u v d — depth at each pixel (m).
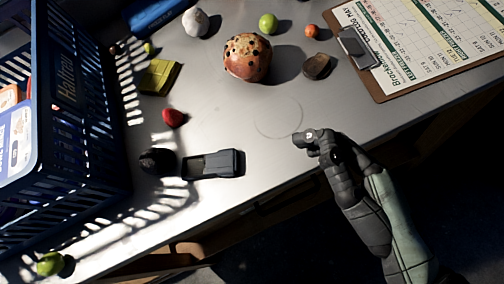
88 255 0.438
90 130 0.431
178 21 0.601
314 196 0.982
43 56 0.408
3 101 0.535
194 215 0.416
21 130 0.383
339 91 0.432
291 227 1.210
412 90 0.398
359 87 0.425
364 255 1.095
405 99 0.398
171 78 0.533
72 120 0.402
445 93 0.387
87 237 0.451
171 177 0.452
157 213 0.434
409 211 0.261
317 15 0.503
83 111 0.436
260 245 1.215
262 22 0.488
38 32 0.425
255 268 1.184
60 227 0.455
